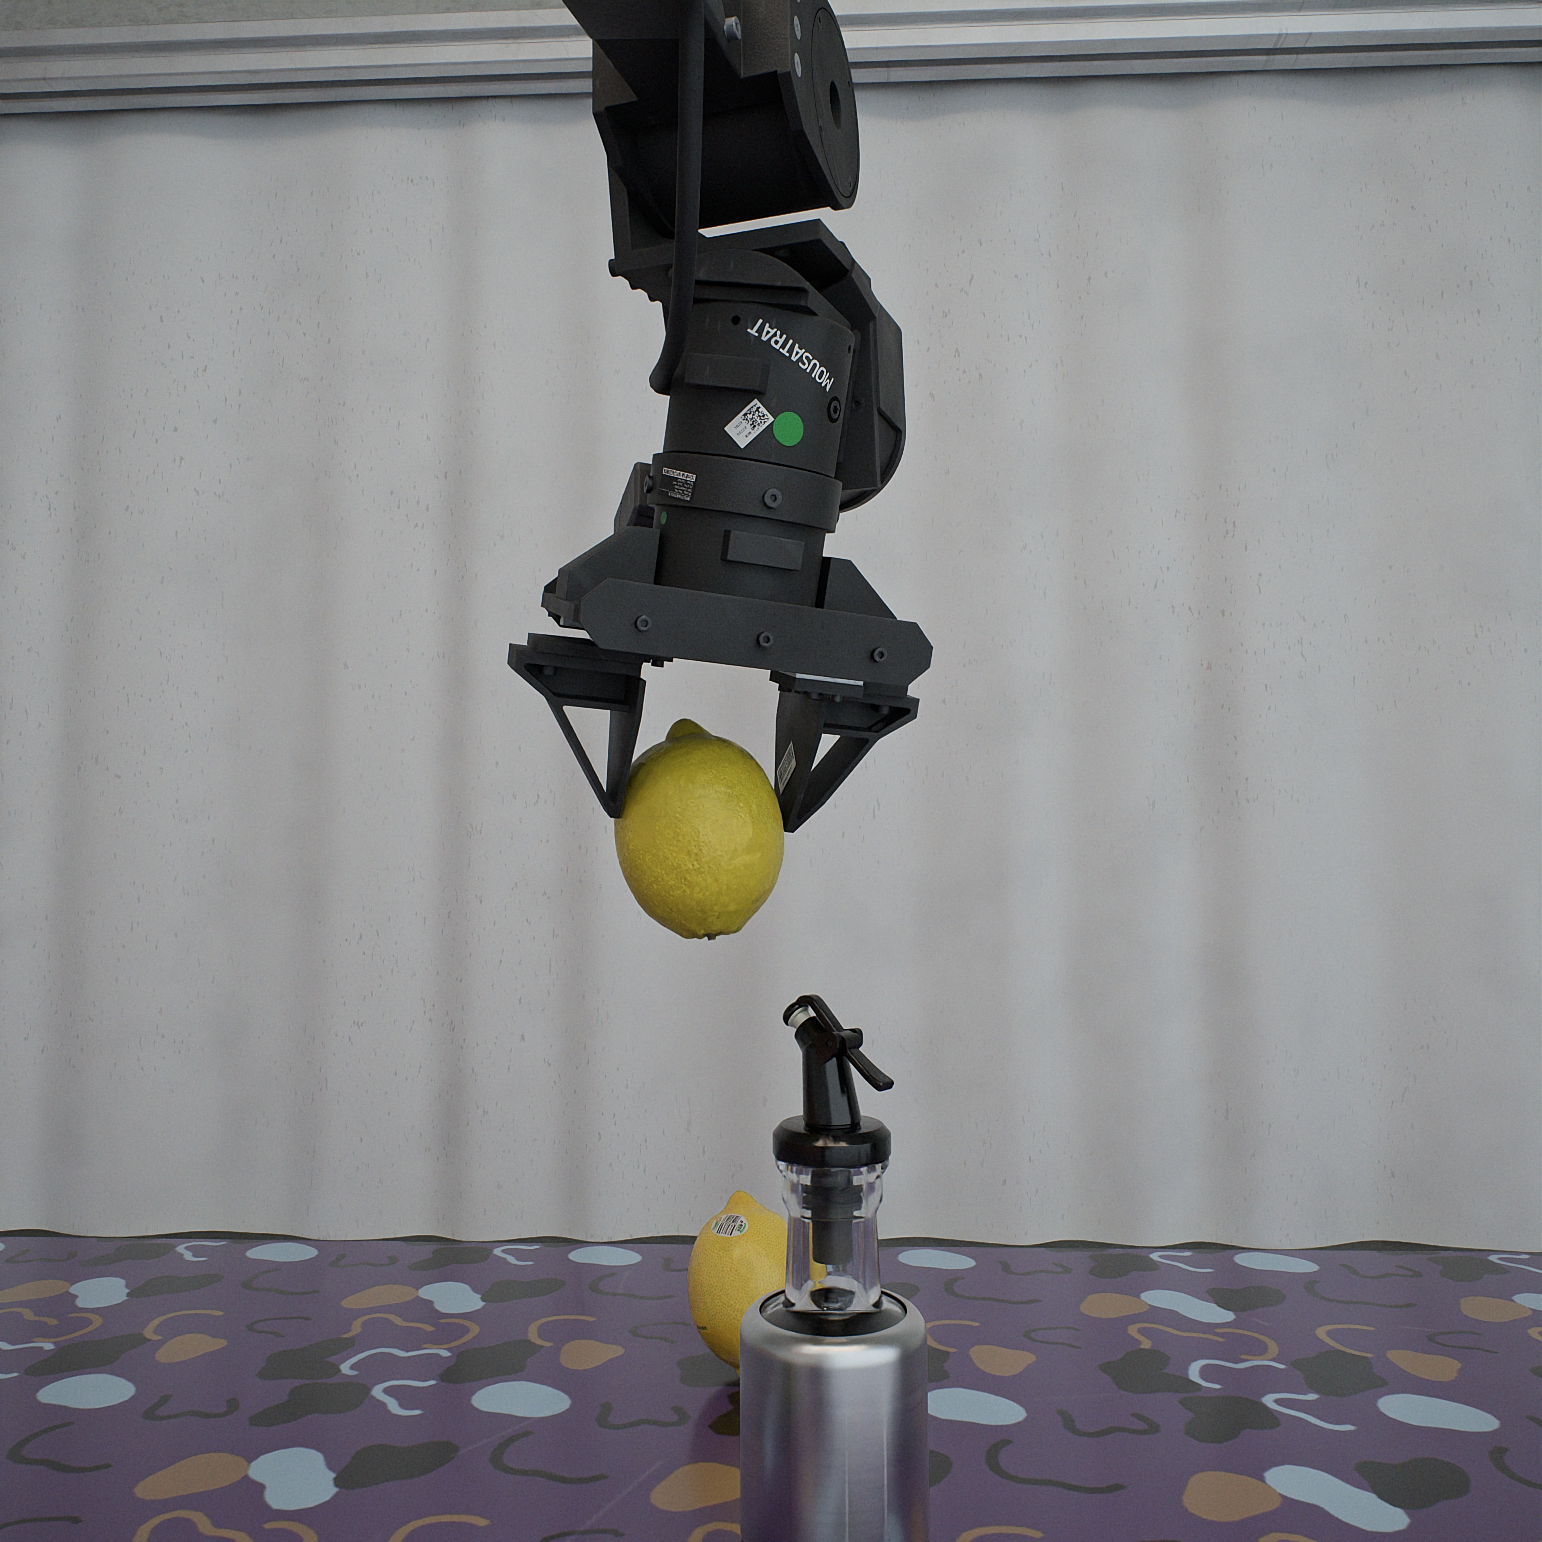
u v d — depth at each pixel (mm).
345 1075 888
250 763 923
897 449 472
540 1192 889
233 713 928
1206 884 882
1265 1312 733
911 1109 888
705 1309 633
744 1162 877
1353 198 912
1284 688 879
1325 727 883
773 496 382
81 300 952
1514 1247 842
